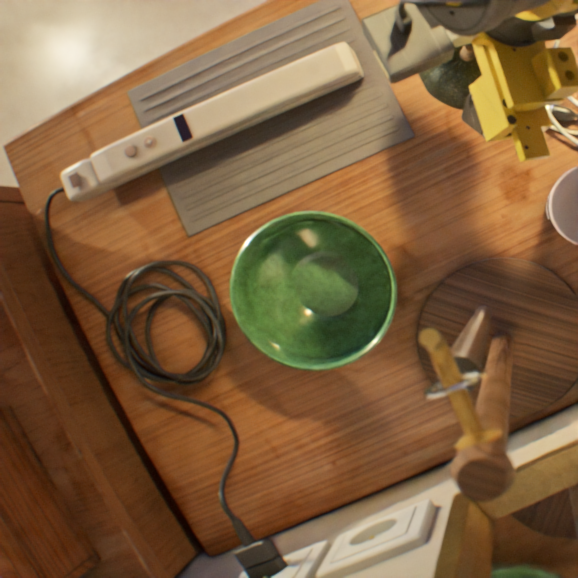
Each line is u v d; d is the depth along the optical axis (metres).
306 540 0.663
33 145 0.755
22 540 0.552
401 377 0.737
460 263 0.745
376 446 0.731
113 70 1.530
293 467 0.730
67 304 0.783
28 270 0.742
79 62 1.532
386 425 0.733
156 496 0.744
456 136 0.755
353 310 0.730
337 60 0.716
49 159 0.753
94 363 0.774
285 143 0.751
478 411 0.418
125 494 0.696
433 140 0.754
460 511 0.471
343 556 0.542
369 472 0.729
